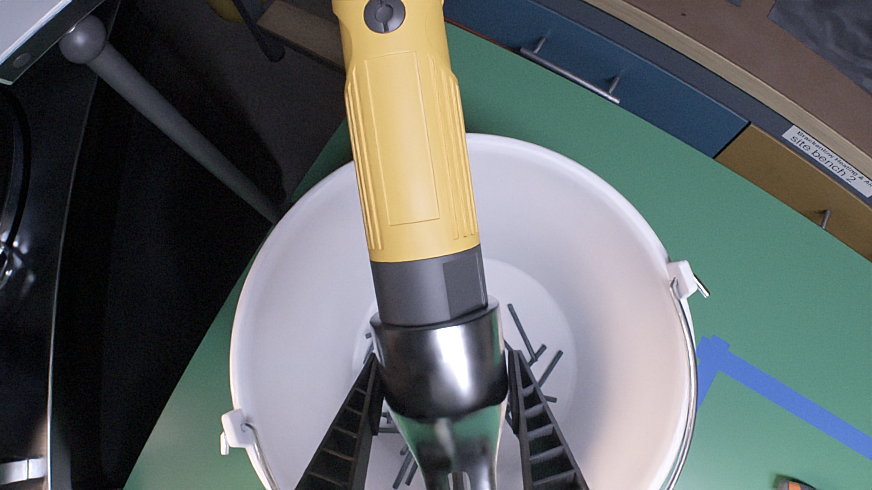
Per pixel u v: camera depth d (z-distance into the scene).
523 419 0.173
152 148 0.795
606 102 0.683
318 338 0.499
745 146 0.735
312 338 0.483
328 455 0.164
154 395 0.785
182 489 0.591
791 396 0.589
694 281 0.324
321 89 1.604
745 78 0.604
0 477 0.458
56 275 0.553
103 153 0.662
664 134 0.671
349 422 0.185
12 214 0.564
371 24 0.164
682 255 0.635
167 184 0.848
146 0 1.736
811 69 0.589
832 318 0.608
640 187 0.656
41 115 0.606
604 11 0.670
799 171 0.699
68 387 0.558
